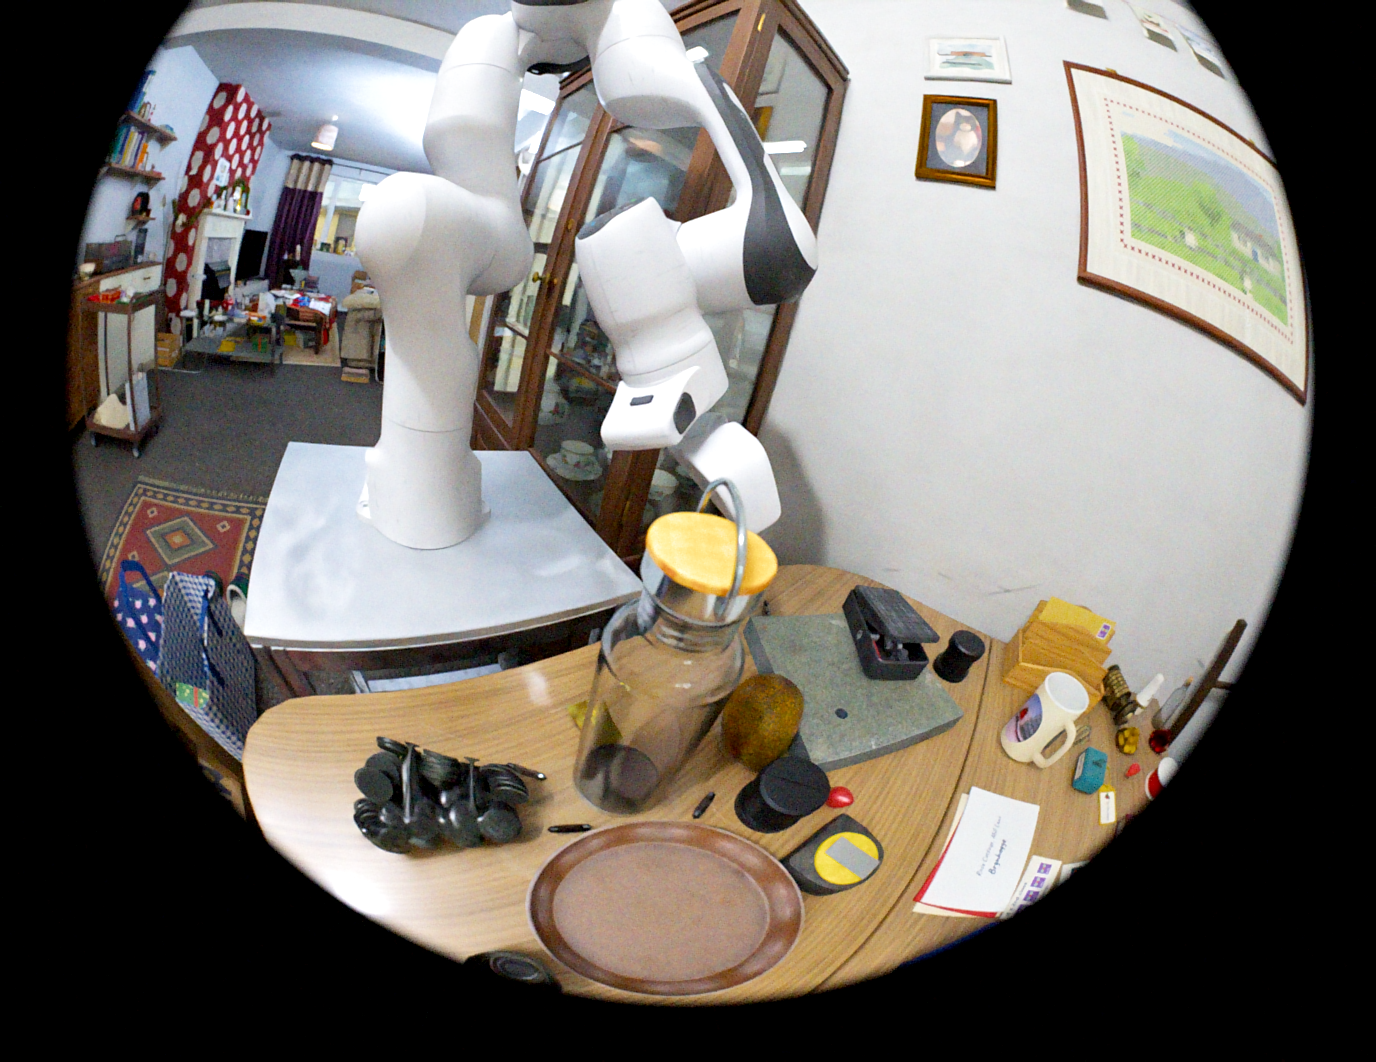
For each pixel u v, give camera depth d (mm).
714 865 116
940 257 598
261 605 146
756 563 144
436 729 177
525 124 2411
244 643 319
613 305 287
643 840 134
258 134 1701
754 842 142
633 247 272
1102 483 361
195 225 1091
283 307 1973
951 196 576
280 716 84
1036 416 466
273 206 3109
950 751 217
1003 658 366
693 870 110
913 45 588
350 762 97
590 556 451
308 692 148
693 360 307
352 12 811
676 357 301
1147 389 310
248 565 585
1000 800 118
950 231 582
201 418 918
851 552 674
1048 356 455
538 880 71
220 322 1837
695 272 337
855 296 718
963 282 568
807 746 229
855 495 685
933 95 564
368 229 226
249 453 1035
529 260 441
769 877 99
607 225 270
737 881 100
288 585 189
